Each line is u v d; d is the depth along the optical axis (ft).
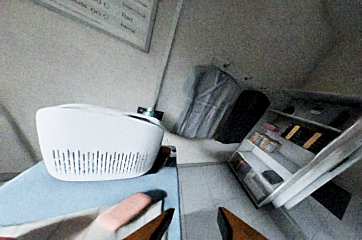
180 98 2.976
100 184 1.029
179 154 4.210
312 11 3.072
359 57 3.540
